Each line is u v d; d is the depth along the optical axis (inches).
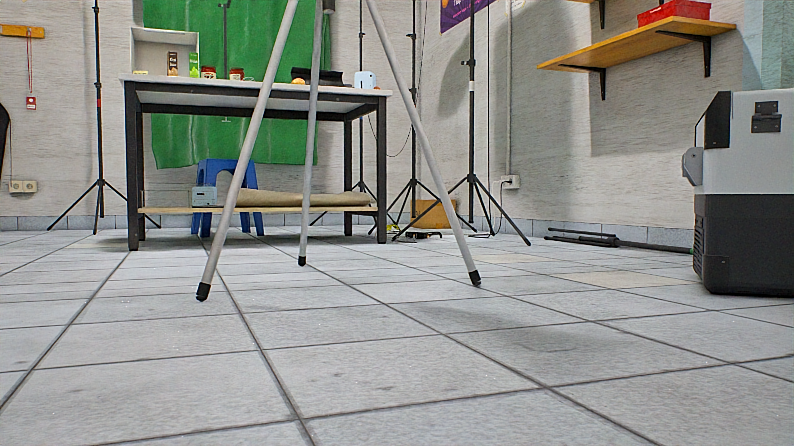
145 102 121.33
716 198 54.20
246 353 34.67
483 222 158.32
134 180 99.62
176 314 46.17
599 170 114.61
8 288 59.30
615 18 109.67
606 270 73.61
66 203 163.32
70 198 163.59
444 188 60.48
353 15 188.05
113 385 28.80
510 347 36.03
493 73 151.86
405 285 61.22
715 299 52.82
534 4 134.08
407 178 197.11
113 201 167.29
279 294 55.61
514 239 127.04
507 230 146.91
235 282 63.41
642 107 103.77
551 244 113.71
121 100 166.67
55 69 160.77
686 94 94.81
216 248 52.16
